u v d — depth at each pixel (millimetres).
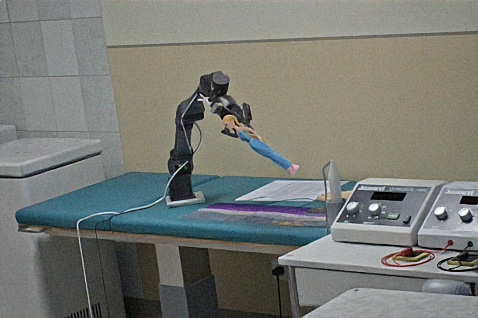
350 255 3815
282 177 5506
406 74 5025
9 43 6343
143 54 5831
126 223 5081
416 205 3861
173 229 4933
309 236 4547
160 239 5101
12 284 5826
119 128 6024
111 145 6075
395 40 5021
